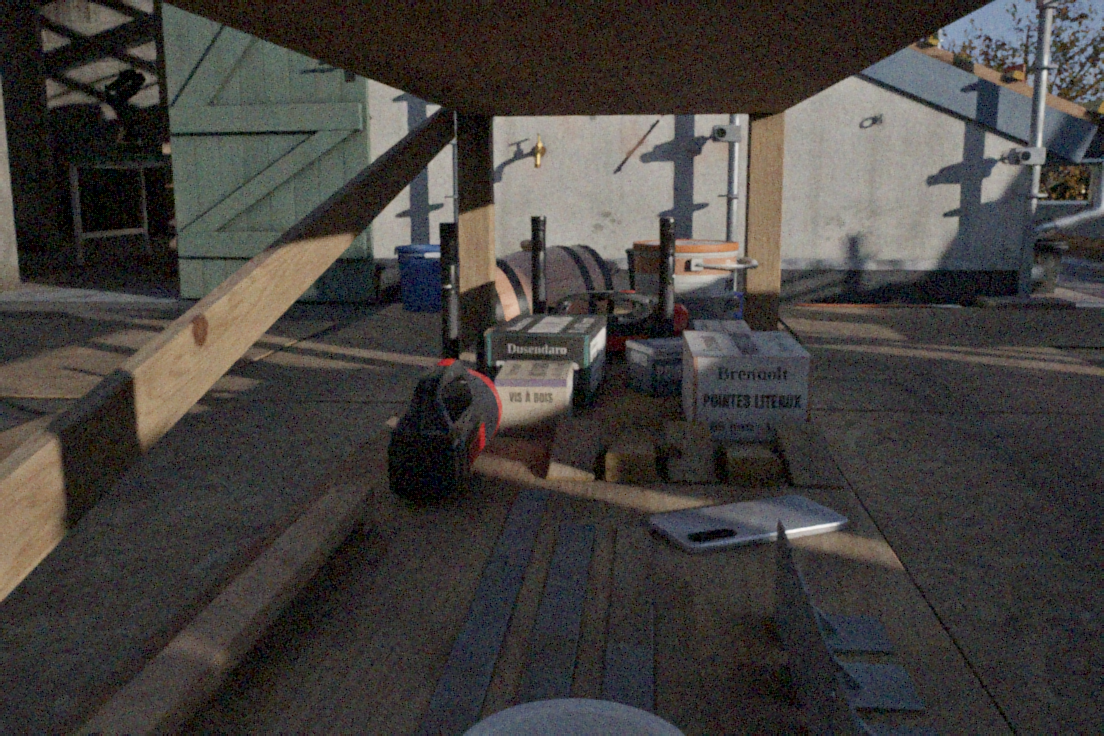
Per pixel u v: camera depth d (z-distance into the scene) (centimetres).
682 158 439.7
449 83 144.9
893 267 438.3
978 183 429.9
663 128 438.3
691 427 116.1
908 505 164.3
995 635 117.1
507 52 111.0
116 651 114.0
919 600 74.6
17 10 767.6
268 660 65.6
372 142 451.2
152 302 461.2
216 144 448.5
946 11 85.4
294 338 345.3
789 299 445.3
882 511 161.4
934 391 253.6
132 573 136.9
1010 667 109.4
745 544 85.7
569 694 61.1
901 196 433.8
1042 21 402.9
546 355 137.4
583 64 122.5
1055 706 101.2
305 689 61.8
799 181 436.7
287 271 115.6
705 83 146.5
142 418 82.7
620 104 184.9
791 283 444.1
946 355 305.7
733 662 65.0
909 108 427.3
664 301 164.4
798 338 345.6
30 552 67.8
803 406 119.4
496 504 97.3
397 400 245.6
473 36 98.8
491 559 82.5
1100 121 426.5
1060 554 142.4
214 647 59.4
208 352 95.0
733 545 85.2
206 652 58.7
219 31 439.1
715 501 97.9
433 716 58.2
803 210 438.6
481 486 103.1
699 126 436.7
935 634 68.9
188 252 457.7
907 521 156.6
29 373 282.9
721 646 67.3
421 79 139.2
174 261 708.2
